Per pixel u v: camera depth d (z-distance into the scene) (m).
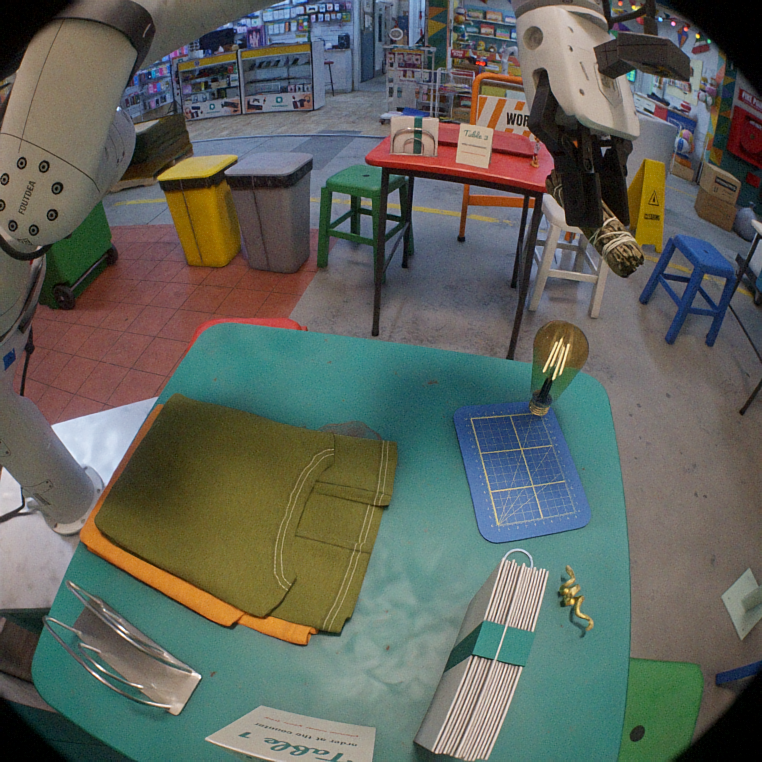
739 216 2.886
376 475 0.454
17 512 0.502
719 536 1.050
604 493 0.437
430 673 0.317
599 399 0.536
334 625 0.336
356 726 0.277
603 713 0.265
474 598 0.340
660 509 1.158
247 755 0.184
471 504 0.438
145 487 0.407
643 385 1.544
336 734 0.247
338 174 1.822
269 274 2.055
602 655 0.309
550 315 1.841
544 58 0.211
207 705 0.285
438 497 0.445
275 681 0.309
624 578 0.363
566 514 0.421
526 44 0.222
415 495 0.447
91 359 1.657
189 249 2.065
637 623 0.909
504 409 0.523
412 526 0.422
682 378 1.572
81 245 1.856
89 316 1.881
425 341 1.708
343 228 2.384
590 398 0.537
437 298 1.908
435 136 1.178
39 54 0.125
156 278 2.084
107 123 0.180
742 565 0.954
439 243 2.265
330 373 0.569
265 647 0.332
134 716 0.262
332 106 5.279
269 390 0.549
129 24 0.136
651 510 1.159
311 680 0.312
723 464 1.250
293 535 0.402
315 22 5.554
